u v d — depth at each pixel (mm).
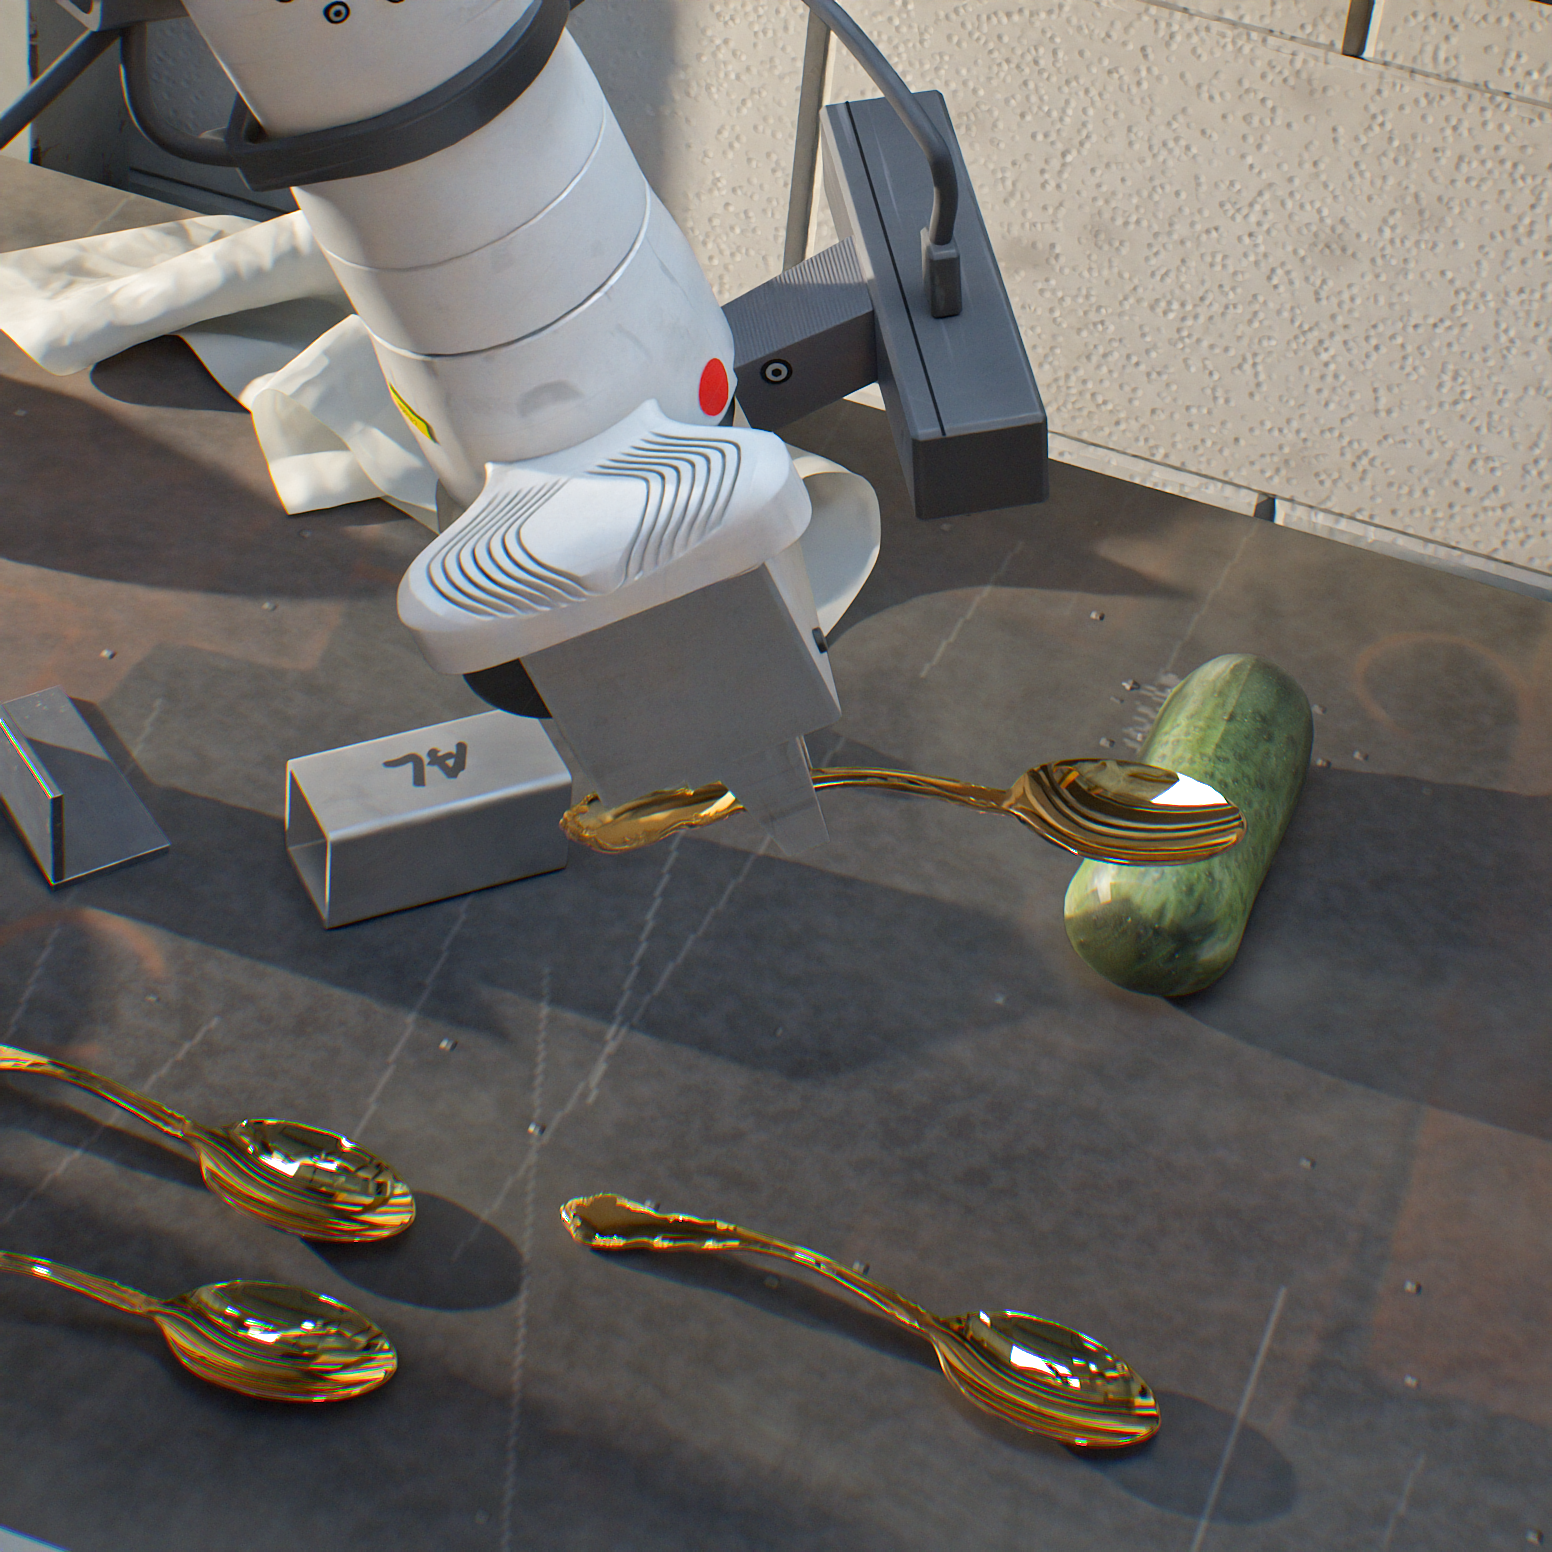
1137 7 1540
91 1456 1124
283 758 1358
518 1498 1126
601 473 904
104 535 1441
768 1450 1148
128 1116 1225
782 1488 1138
